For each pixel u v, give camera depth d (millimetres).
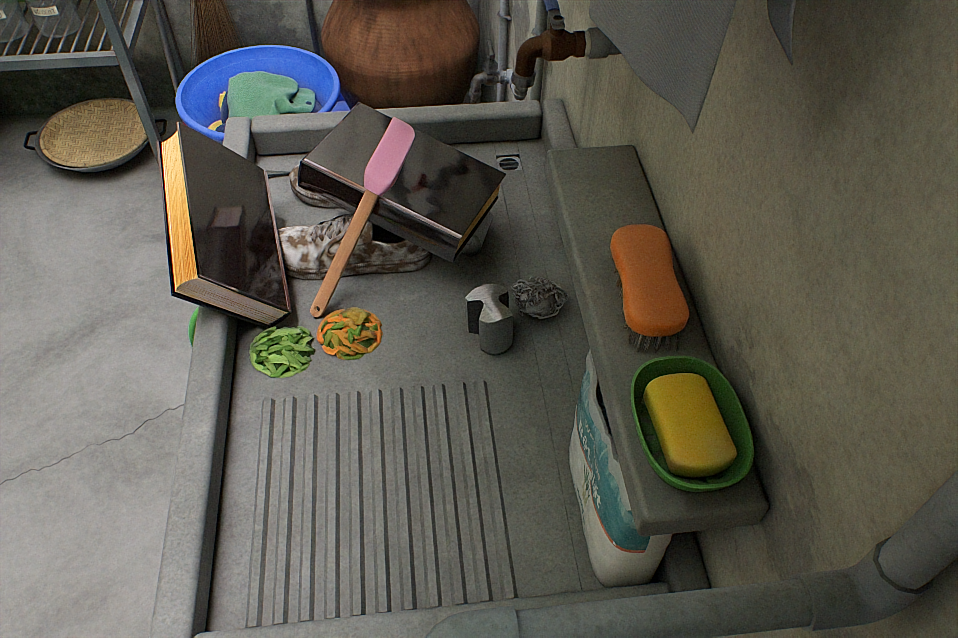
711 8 435
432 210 1038
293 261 1100
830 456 540
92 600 1564
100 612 1550
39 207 2286
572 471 904
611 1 529
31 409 1846
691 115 480
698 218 749
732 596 455
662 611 449
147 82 2532
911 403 446
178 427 1821
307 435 947
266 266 1031
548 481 919
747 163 633
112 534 1653
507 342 1023
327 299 1059
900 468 461
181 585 778
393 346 1043
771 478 636
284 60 2131
